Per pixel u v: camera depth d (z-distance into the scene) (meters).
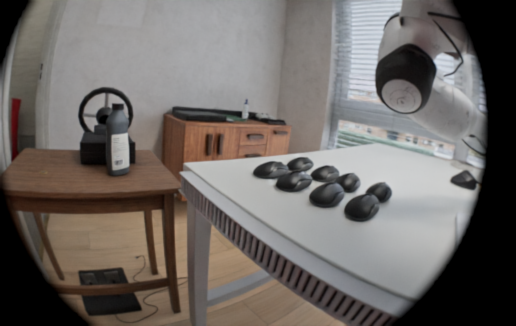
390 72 0.253
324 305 0.170
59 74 1.119
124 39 1.369
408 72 0.230
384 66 0.264
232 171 0.506
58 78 1.120
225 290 0.638
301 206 0.355
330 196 0.354
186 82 1.728
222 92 1.935
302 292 0.202
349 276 0.178
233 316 0.691
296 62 2.129
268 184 0.448
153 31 1.485
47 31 0.954
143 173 0.633
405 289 0.130
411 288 0.128
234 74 1.973
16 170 0.377
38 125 1.044
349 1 1.605
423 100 0.237
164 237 0.601
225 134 1.466
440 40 0.186
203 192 0.380
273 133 1.717
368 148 1.048
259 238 0.259
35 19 1.403
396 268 0.170
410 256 0.185
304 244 0.243
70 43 1.122
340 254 0.218
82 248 0.864
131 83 1.472
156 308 0.655
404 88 0.243
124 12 1.314
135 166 0.678
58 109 1.159
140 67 1.488
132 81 1.473
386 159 0.802
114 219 1.266
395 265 0.176
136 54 1.449
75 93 1.225
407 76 0.232
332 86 1.874
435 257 0.163
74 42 1.140
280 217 0.313
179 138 1.371
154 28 1.484
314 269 0.197
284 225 0.290
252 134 1.592
